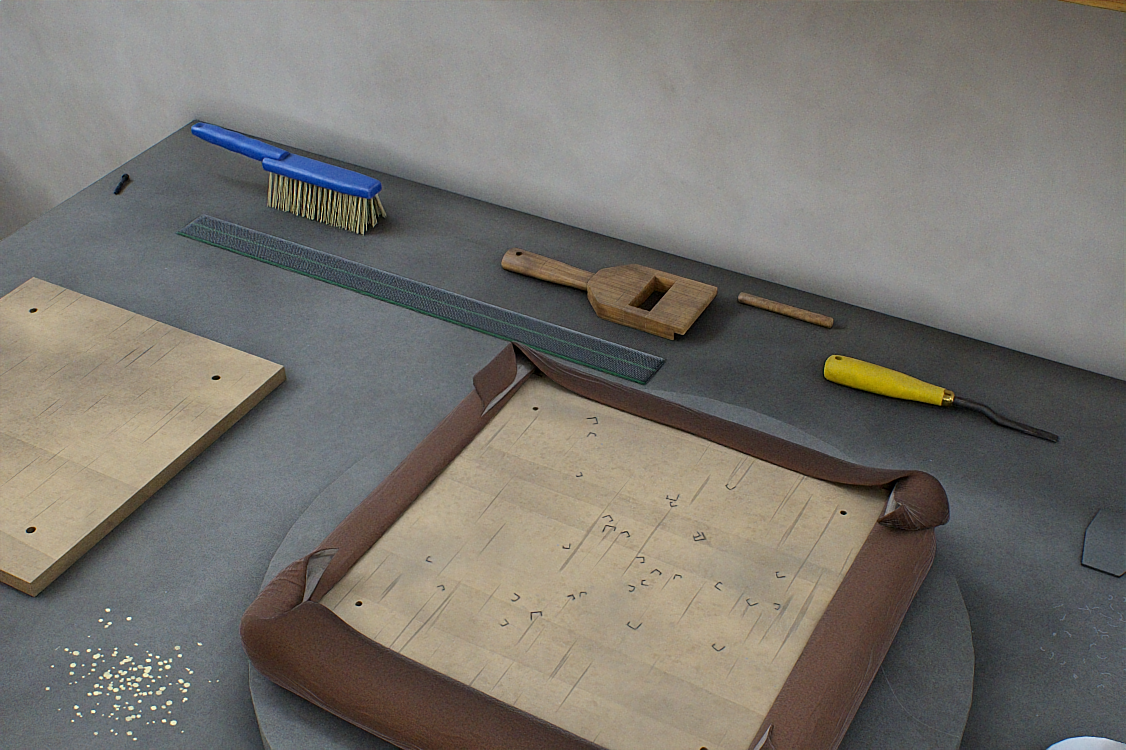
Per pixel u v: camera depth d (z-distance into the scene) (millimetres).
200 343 1562
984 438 1446
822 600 1142
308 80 1866
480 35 1689
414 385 1527
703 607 1138
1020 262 1503
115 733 1171
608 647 1107
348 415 1489
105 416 1465
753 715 1053
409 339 1593
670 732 1042
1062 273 1486
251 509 1378
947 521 1221
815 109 1524
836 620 1118
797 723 1040
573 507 1233
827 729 1047
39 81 2138
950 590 1227
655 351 1569
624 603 1143
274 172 1795
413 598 1152
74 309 1616
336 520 1306
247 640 1123
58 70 2103
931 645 1179
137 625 1263
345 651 1101
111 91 2070
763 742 1026
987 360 1547
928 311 1591
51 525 1339
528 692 1073
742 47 1526
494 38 1681
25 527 1337
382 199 1833
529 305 1642
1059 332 1525
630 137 1662
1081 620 1252
